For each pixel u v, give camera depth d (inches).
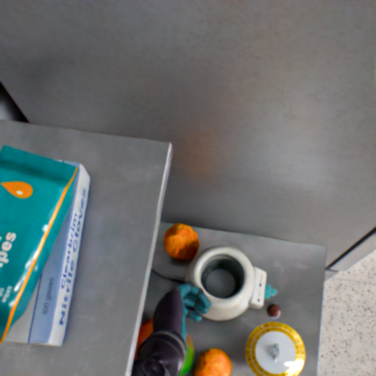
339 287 73.28
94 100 27.53
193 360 35.08
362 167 30.18
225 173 34.64
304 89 23.19
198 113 27.03
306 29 19.24
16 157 20.93
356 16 18.15
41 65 24.91
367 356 69.96
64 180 20.22
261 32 19.84
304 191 35.48
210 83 23.99
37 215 19.04
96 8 20.06
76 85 26.26
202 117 27.39
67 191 19.76
